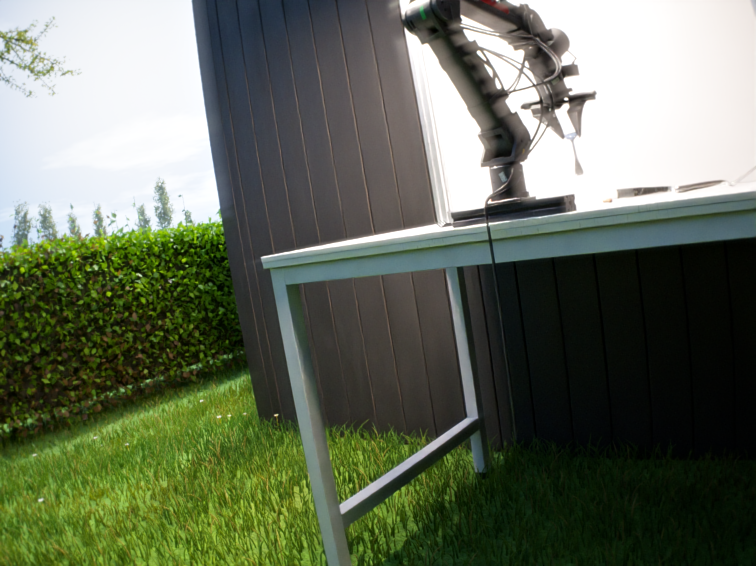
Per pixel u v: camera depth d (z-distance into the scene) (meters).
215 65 2.888
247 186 2.884
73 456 2.809
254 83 2.751
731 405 1.771
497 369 2.267
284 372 2.945
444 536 1.716
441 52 1.012
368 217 2.498
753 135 1.458
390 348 2.544
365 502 1.578
